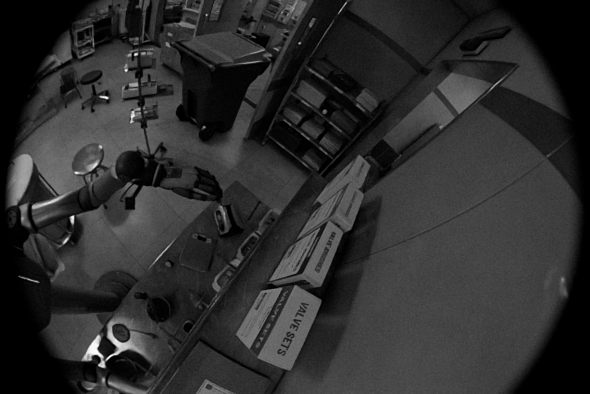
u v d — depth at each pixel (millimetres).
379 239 457
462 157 324
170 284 667
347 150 2345
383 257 392
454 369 105
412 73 1510
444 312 176
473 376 79
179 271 714
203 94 1564
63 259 771
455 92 1809
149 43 2461
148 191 1516
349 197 424
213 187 432
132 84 920
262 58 1576
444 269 224
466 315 143
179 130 1990
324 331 366
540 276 73
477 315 128
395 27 1245
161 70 2311
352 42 1582
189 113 1942
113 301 792
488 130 265
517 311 82
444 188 337
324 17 1303
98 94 1413
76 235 938
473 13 595
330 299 450
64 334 483
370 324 279
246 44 1495
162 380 211
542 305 55
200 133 1923
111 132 1493
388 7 1109
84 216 1048
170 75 2351
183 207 1639
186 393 210
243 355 323
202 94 1571
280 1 2903
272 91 1917
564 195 66
